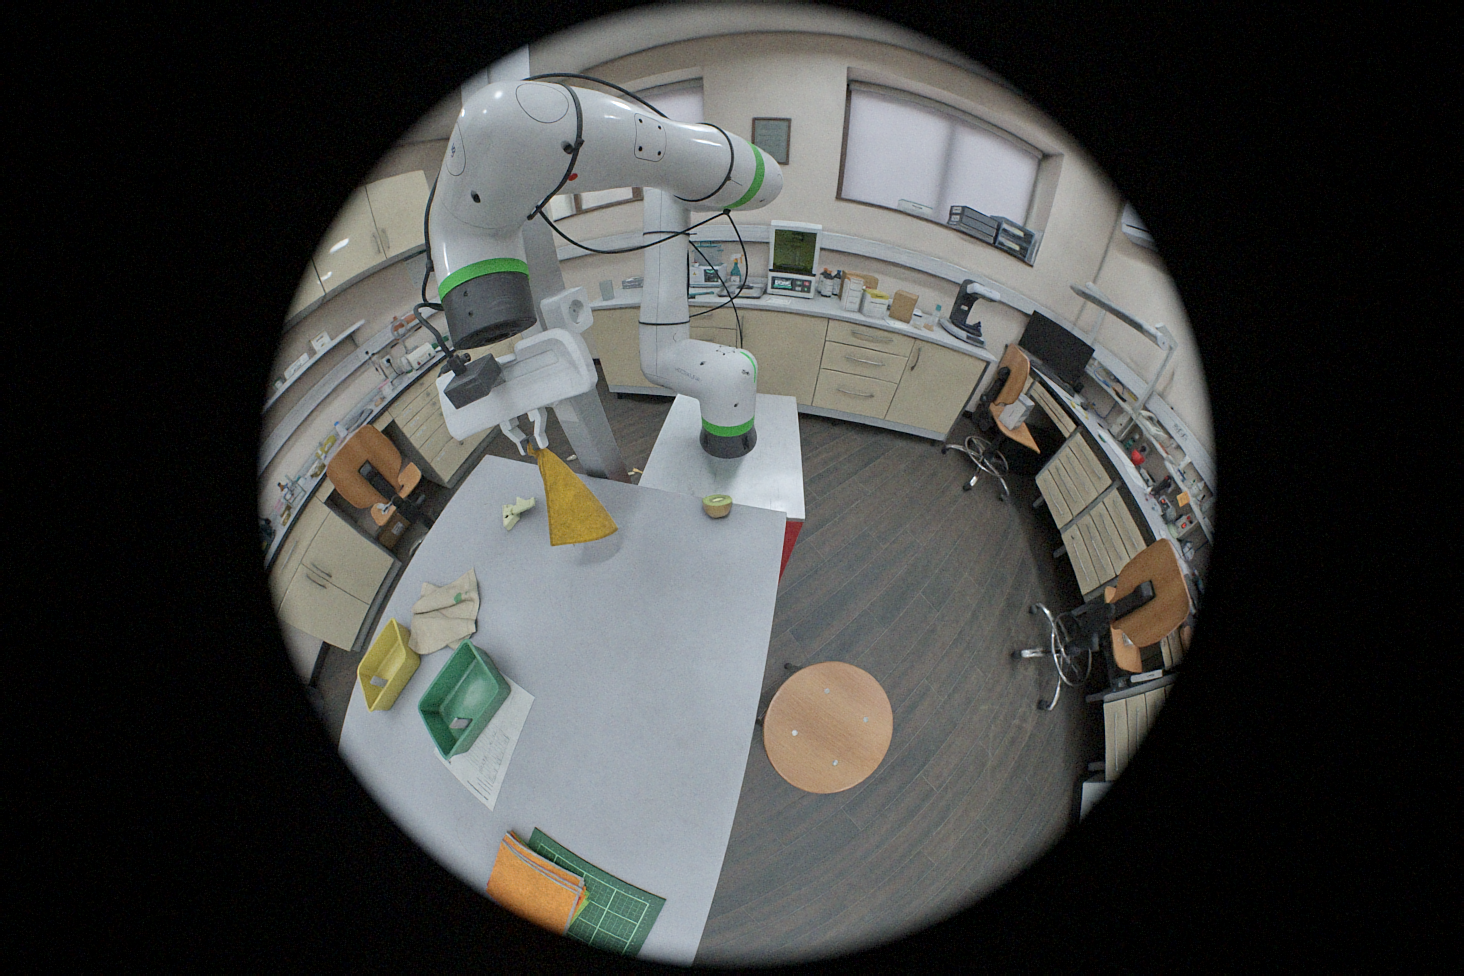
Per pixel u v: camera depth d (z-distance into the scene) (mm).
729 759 284
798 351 1602
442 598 370
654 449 718
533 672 336
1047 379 1211
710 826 216
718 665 374
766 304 1410
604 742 285
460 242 130
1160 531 397
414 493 989
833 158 1043
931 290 1526
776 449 722
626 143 130
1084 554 829
